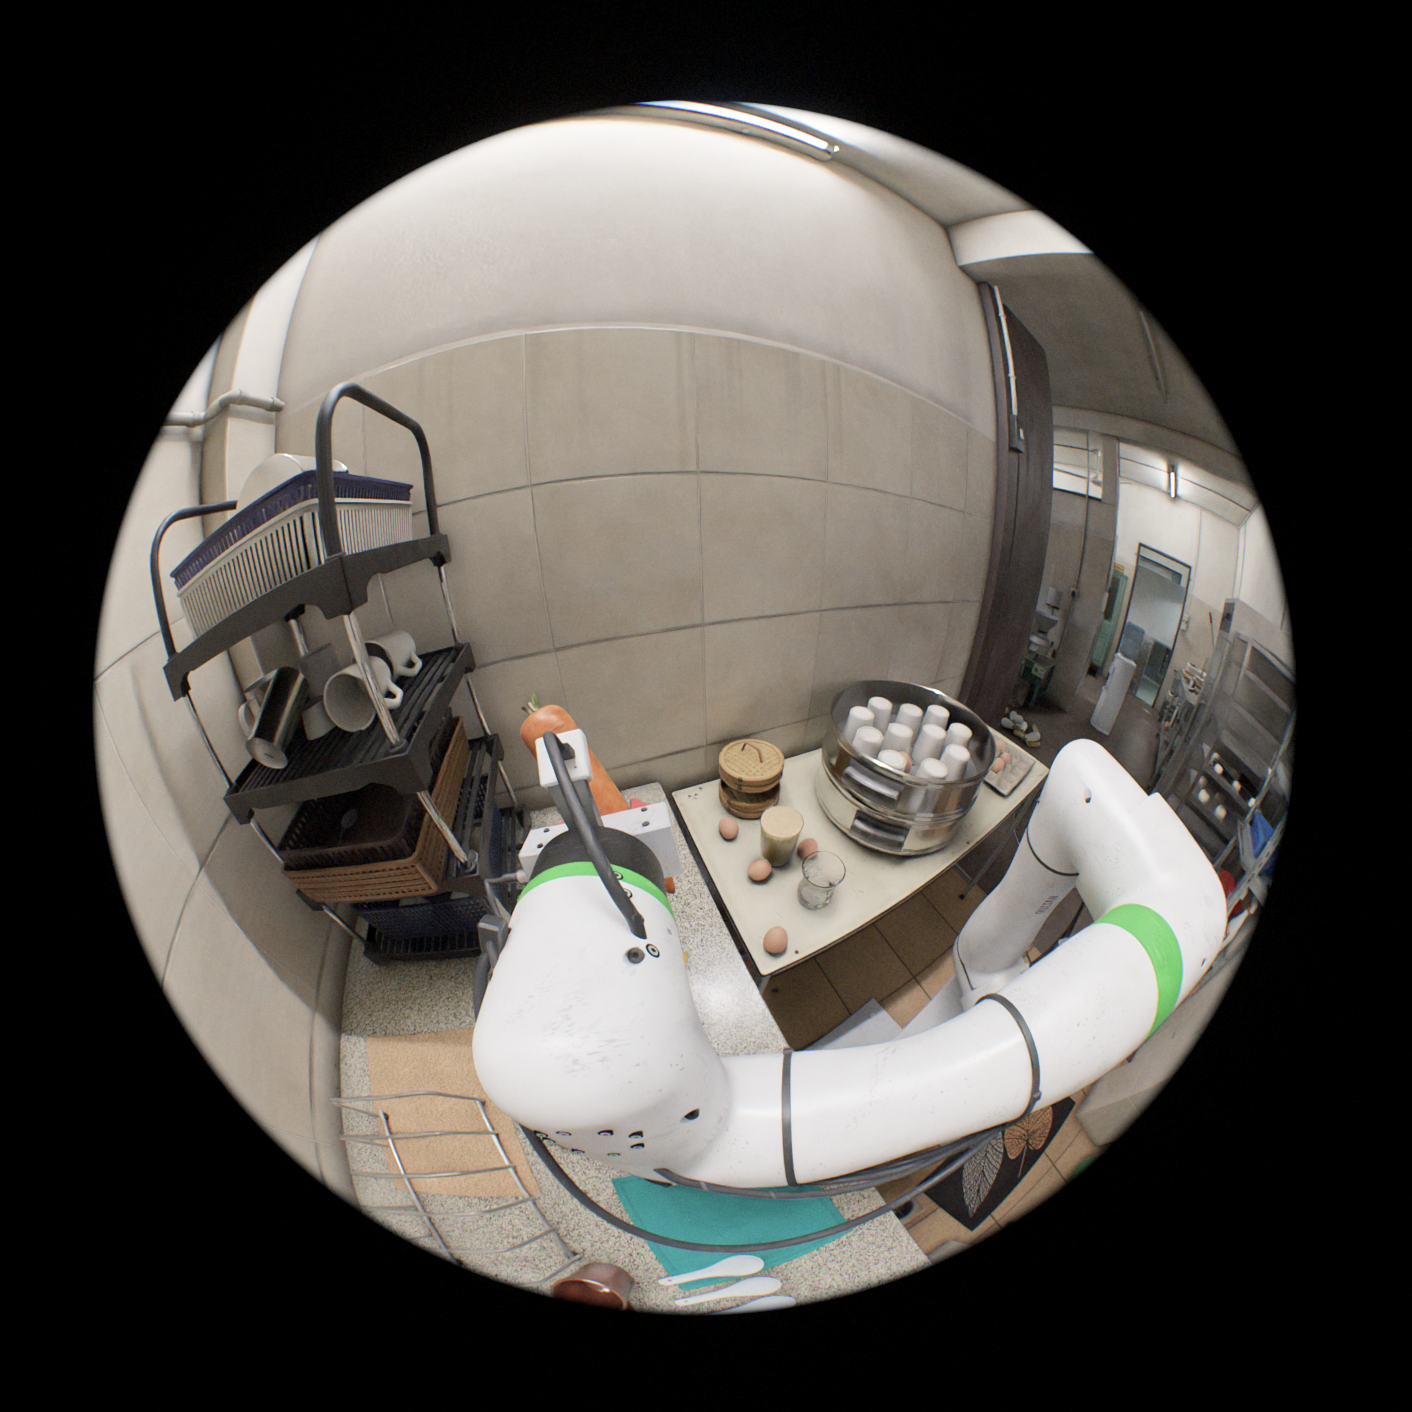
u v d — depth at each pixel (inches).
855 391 22.36
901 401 23.76
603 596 24.99
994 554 37.00
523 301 12.13
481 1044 3.07
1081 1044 2.16
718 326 17.21
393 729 10.70
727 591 28.16
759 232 11.95
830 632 33.77
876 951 43.12
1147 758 62.71
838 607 32.71
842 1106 4.05
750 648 31.44
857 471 26.42
